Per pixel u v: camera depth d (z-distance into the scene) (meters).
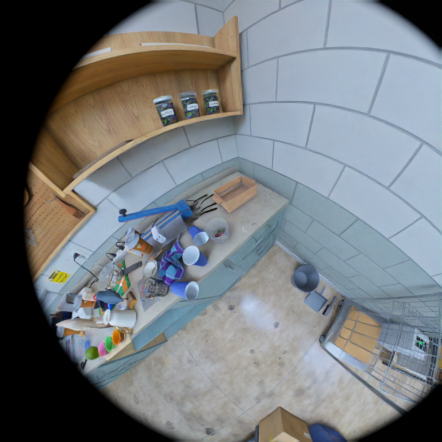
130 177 0.322
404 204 0.229
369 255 0.464
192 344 0.577
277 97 0.330
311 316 0.829
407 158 0.161
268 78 0.278
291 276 1.095
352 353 0.404
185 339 0.595
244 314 0.861
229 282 0.813
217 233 0.493
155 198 0.499
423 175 0.140
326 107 0.253
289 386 0.350
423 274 0.208
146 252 0.324
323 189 0.495
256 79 0.304
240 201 0.596
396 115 0.122
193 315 0.718
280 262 1.241
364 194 0.348
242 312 0.873
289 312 0.875
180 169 0.545
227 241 0.474
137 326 0.169
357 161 0.302
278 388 0.342
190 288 0.328
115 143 0.189
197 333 0.668
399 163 0.189
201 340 0.627
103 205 0.240
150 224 0.512
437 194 0.118
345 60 0.104
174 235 0.414
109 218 0.285
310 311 0.865
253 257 0.905
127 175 0.304
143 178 0.385
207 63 0.207
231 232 0.505
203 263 0.374
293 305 0.921
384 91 0.104
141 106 0.191
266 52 0.184
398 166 0.196
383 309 0.523
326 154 0.378
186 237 0.476
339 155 0.341
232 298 0.962
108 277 0.201
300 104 0.301
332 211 0.528
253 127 0.535
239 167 0.927
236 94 0.359
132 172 0.321
